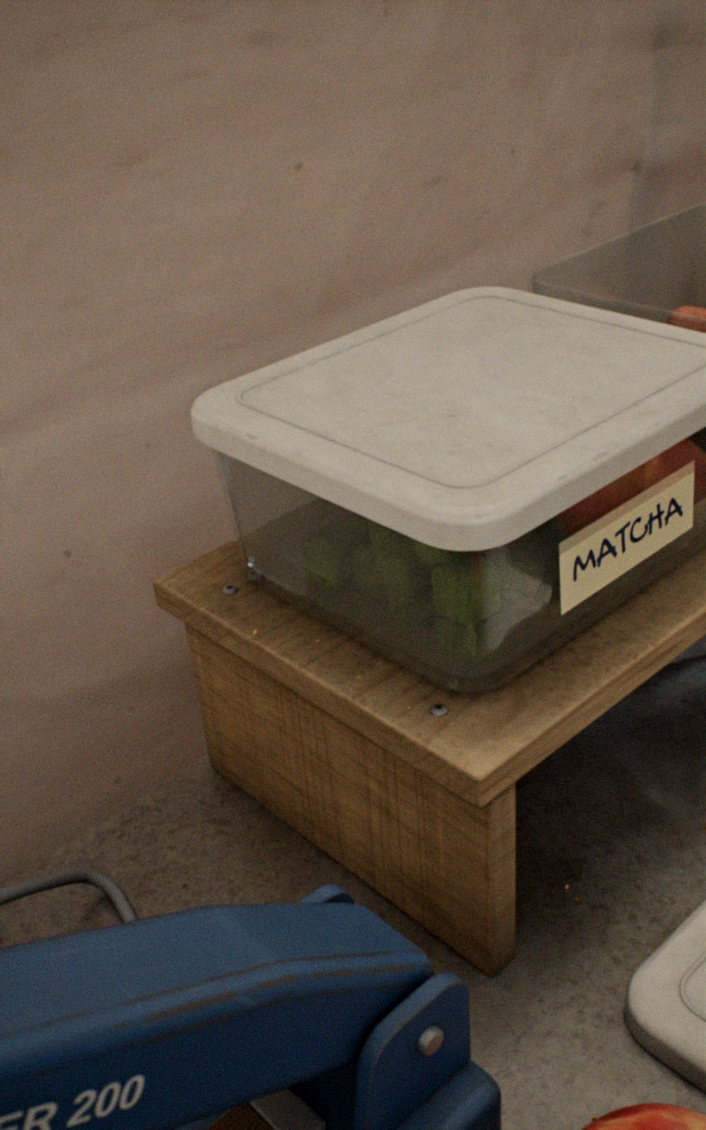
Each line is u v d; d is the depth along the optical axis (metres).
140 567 0.638
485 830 0.410
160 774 0.704
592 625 0.453
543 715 0.408
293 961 0.286
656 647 0.440
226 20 0.545
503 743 0.397
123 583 0.635
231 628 0.472
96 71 0.522
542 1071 0.416
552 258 0.788
